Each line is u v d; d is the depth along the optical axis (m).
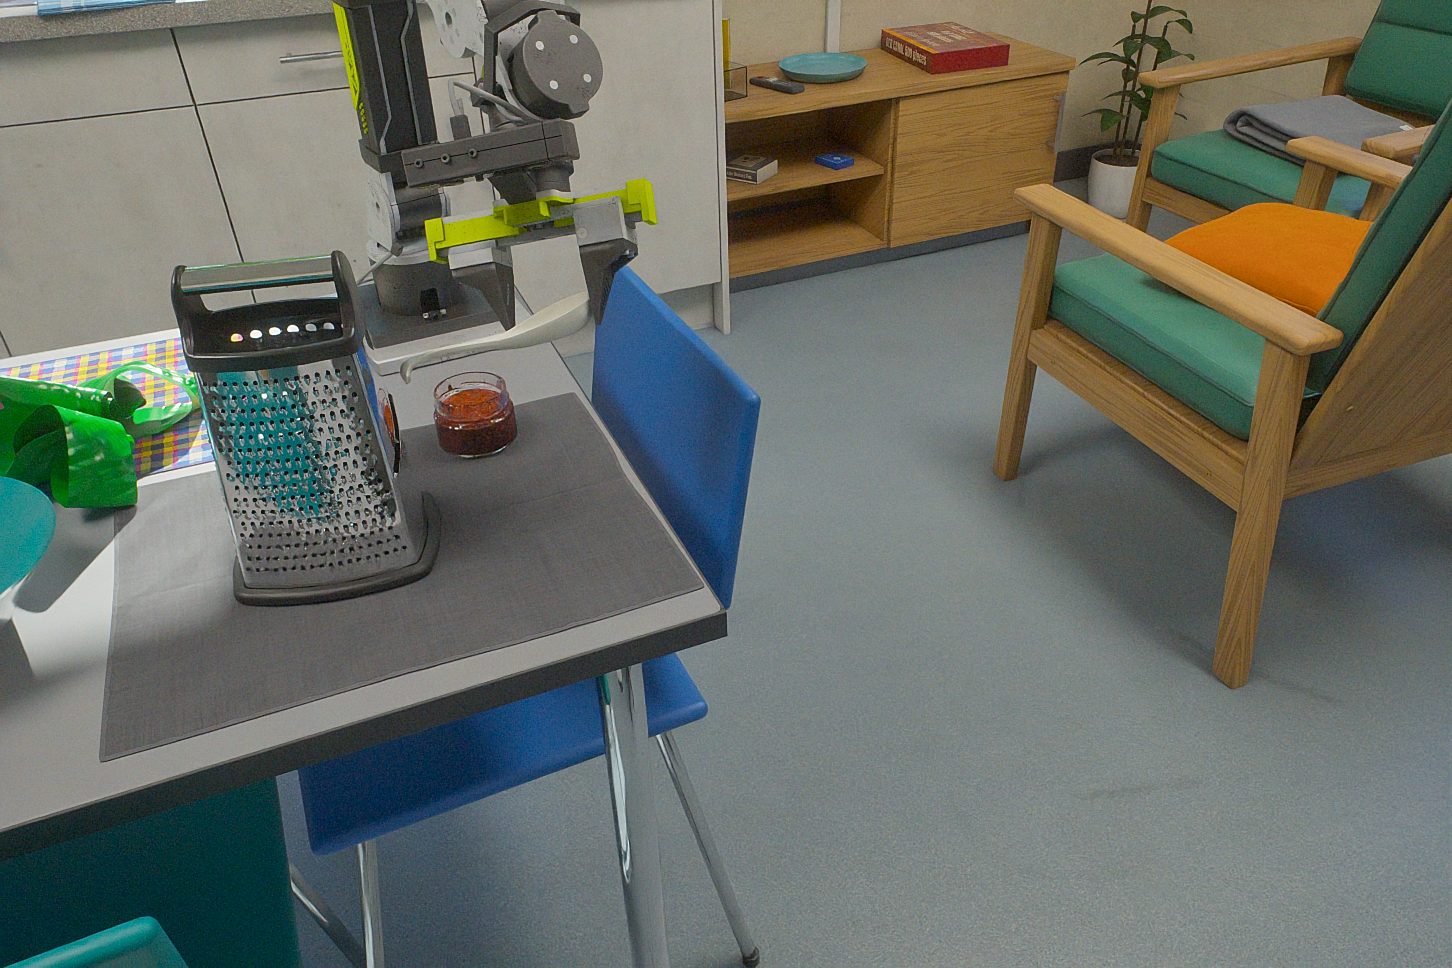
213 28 2.031
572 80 0.783
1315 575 1.943
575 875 1.470
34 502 0.843
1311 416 1.515
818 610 1.904
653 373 1.136
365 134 1.076
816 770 1.606
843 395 2.534
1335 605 1.875
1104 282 1.917
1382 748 1.613
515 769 1.046
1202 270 1.606
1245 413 1.615
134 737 0.721
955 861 1.470
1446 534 2.030
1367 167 1.953
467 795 1.028
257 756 0.709
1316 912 1.394
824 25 3.103
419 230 1.180
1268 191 2.328
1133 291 1.880
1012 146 3.085
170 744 0.716
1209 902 1.409
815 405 2.500
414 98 1.065
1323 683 1.724
